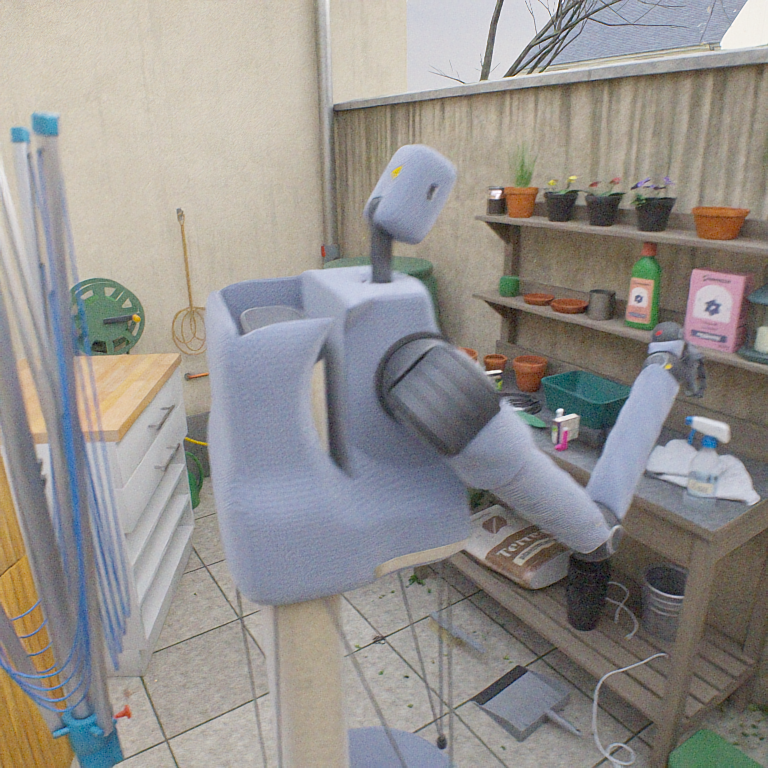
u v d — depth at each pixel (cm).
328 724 117.0
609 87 198.7
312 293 114.3
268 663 129.4
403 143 293.6
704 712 175.5
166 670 217.8
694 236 169.4
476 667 217.7
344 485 98.7
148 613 225.6
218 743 189.8
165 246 305.9
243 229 325.3
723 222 159.3
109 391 215.0
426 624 238.6
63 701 175.2
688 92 177.8
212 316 101.7
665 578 206.1
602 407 191.7
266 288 121.1
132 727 195.1
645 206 176.5
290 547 94.5
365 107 311.4
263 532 93.0
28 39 251.9
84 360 248.8
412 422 88.7
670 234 173.7
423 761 163.2
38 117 73.6
